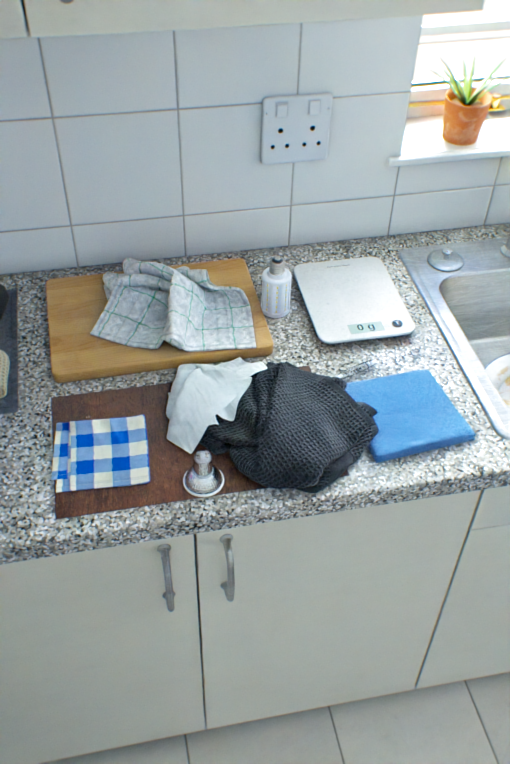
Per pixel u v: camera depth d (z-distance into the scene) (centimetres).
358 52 133.4
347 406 123.3
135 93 130.7
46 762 178.2
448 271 152.3
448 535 134.3
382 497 118.0
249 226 152.7
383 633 154.4
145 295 136.9
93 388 129.5
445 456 121.2
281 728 184.2
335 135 143.0
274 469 114.2
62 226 144.9
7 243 145.1
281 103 135.7
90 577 122.3
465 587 148.0
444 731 184.7
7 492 114.8
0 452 119.9
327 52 132.3
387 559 135.8
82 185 140.1
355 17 96.4
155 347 131.9
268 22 94.8
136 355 131.9
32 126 131.2
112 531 110.9
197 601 147.4
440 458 120.9
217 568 127.5
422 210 158.2
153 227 148.7
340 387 125.4
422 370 132.8
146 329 135.7
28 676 138.9
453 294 154.8
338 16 96.0
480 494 128.7
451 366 134.9
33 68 125.0
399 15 97.4
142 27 92.4
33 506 113.2
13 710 146.1
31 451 120.1
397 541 132.5
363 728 184.6
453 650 165.7
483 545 138.8
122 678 146.1
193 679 151.9
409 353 136.9
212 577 129.0
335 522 125.1
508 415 127.0
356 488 116.6
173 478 116.9
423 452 121.6
